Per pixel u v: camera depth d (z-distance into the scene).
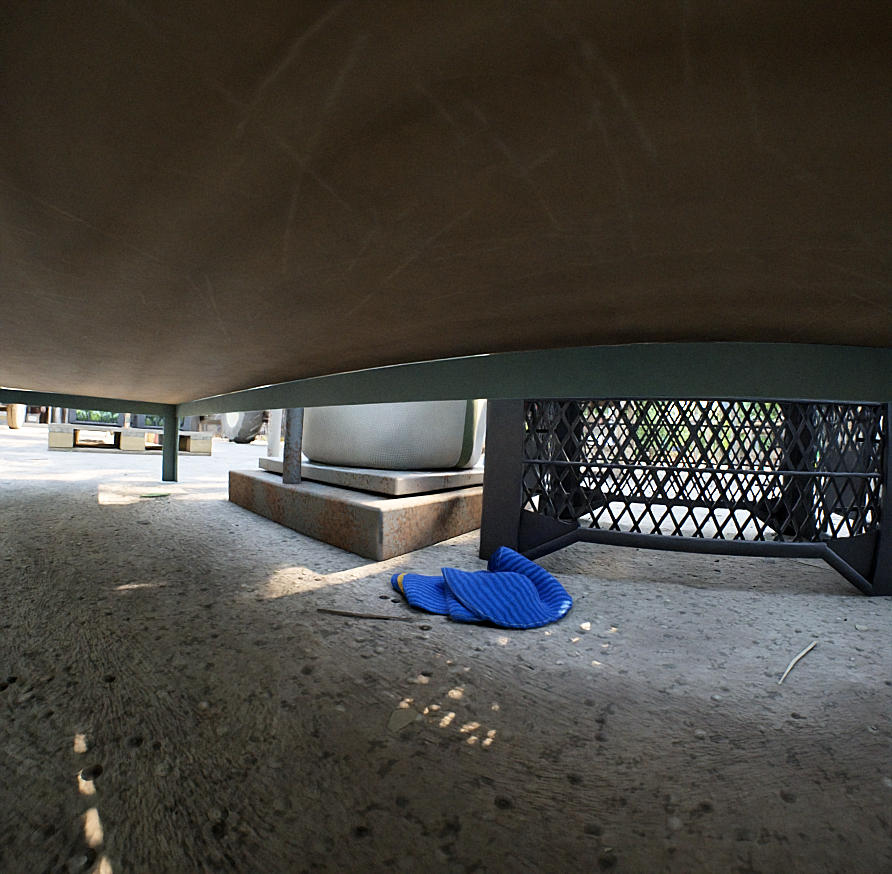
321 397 0.372
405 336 0.227
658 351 0.198
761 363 0.163
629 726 0.130
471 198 0.087
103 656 0.115
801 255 0.077
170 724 0.094
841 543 0.218
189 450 1.686
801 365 0.148
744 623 0.213
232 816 0.062
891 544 0.179
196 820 0.054
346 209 0.091
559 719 0.143
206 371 0.339
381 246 0.115
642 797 0.083
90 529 0.293
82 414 1.211
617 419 0.357
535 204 0.088
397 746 0.121
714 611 0.246
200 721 0.104
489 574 0.283
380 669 0.185
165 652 0.145
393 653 0.205
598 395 0.219
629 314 0.162
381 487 0.470
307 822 0.070
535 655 0.209
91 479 0.583
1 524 0.201
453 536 0.524
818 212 0.055
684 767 0.094
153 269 0.107
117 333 0.179
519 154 0.068
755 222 0.071
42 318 0.121
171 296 0.138
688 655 0.187
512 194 0.084
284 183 0.075
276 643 0.193
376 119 0.057
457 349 0.255
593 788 0.094
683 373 0.190
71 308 0.121
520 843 0.070
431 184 0.081
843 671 0.113
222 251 0.106
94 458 0.986
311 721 0.128
